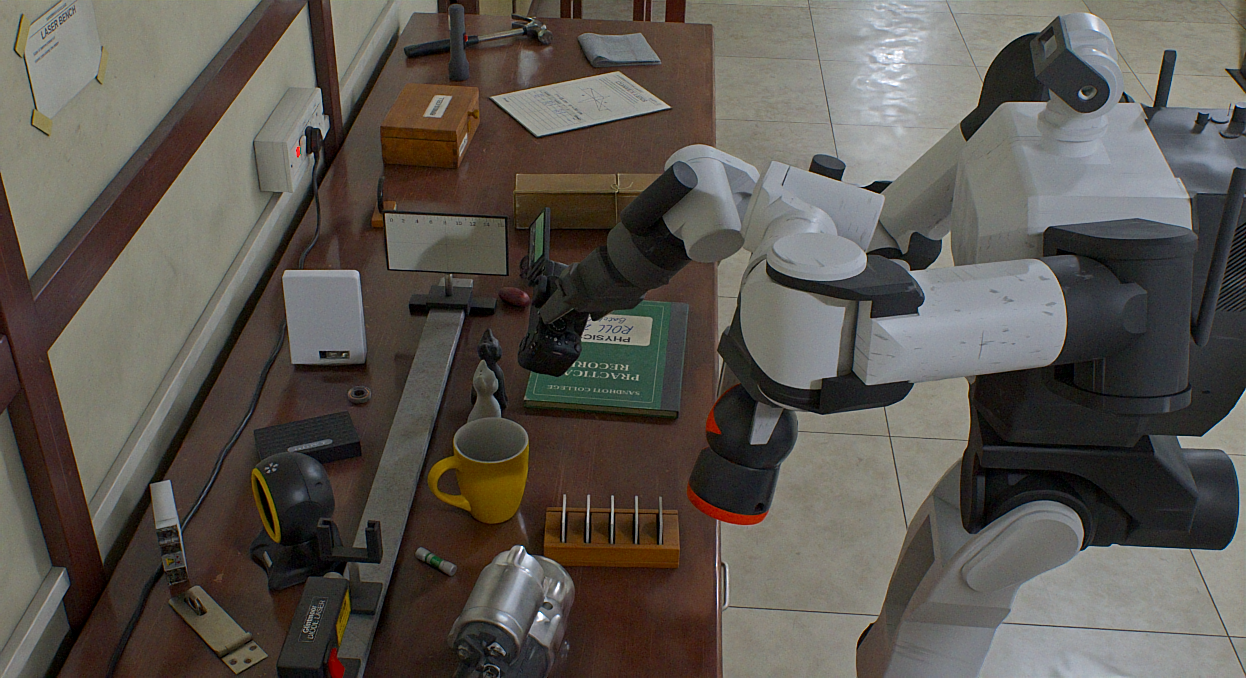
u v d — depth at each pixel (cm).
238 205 200.1
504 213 225.6
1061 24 120.9
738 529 287.8
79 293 142.3
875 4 570.1
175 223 174.9
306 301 181.4
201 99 175.9
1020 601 270.9
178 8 172.1
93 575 148.8
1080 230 111.5
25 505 137.2
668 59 285.0
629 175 222.7
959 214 137.1
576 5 469.1
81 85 144.7
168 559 146.8
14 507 134.8
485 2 415.0
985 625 155.4
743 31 540.3
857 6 567.6
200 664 140.5
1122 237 106.9
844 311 103.4
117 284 157.4
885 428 318.9
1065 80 117.6
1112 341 106.8
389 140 238.0
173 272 175.1
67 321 139.7
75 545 143.8
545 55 285.8
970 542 146.5
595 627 145.9
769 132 459.1
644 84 273.3
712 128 255.8
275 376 184.6
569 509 157.7
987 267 106.6
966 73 506.8
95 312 151.7
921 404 327.3
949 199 152.9
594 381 182.6
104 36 150.3
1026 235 119.4
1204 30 550.1
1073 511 142.7
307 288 180.5
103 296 153.6
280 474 144.9
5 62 128.4
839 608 268.4
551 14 553.2
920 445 313.6
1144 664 257.2
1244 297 123.1
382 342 192.1
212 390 181.6
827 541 285.1
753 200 123.9
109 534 158.8
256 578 151.4
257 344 191.2
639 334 192.7
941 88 494.1
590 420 177.4
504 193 231.8
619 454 171.4
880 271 103.3
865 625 264.6
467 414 178.0
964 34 541.6
